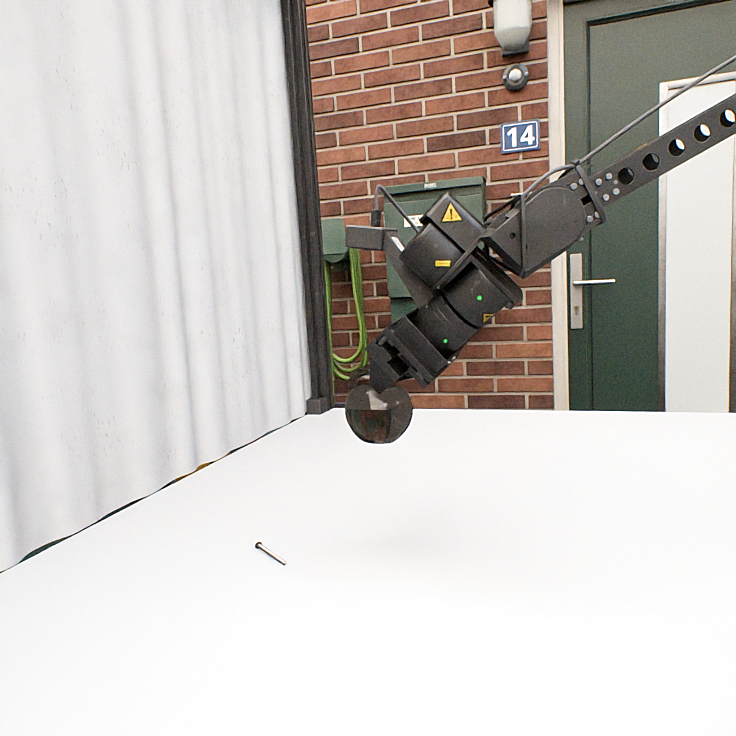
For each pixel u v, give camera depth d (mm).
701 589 576
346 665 493
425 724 423
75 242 824
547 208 564
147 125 962
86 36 849
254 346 1256
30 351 760
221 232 1152
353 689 464
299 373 1432
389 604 581
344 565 667
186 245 1056
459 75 2149
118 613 598
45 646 550
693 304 2173
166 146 1001
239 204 1209
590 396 2307
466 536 722
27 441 757
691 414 1237
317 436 1244
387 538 730
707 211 2120
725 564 621
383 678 474
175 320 1013
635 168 590
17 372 744
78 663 521
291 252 1405
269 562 686
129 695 475
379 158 2270
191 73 1068
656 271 2190
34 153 764
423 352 607
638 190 2169
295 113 1402
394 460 1044
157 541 765
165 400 996
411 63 2191
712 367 2185
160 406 980
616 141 2168
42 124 775
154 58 974
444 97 2171
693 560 632
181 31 1044
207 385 1098
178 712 452
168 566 693
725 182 2092
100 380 863
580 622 533
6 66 733
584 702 436
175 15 1032
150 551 736
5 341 727
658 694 440
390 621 552
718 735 400
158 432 971
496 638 517
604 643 502
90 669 511
